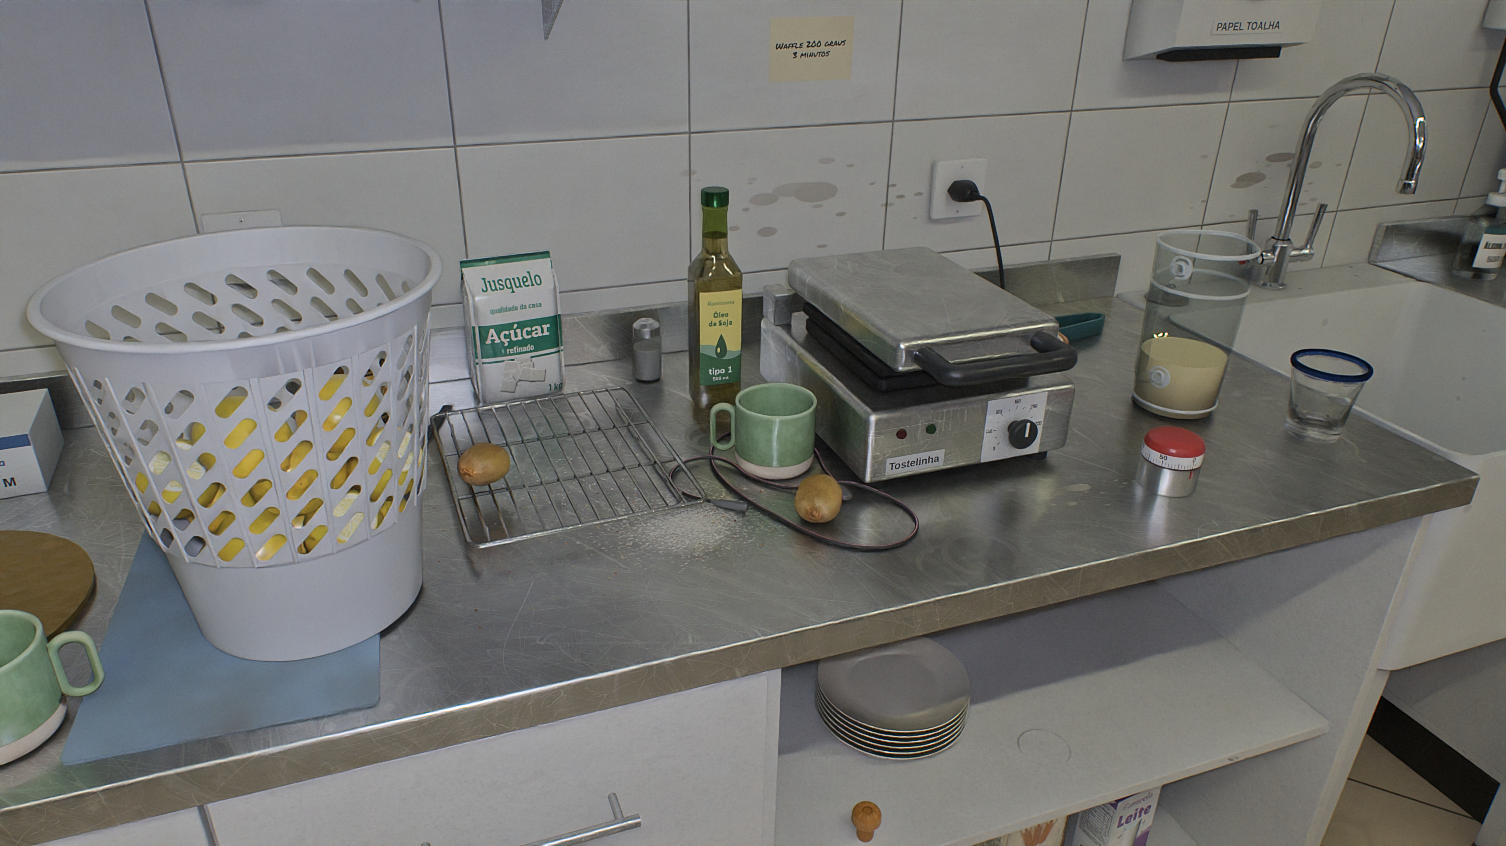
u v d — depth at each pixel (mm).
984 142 1487
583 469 1129
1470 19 1712
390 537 833
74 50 1064
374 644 851
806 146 1393
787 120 1368
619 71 1265
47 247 1131
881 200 1469
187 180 1151
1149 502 1079
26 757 737
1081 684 1415
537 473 1120
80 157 1106
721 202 1164
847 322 1120
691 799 934
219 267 890
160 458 782
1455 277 1783
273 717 773
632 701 848
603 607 904
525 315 1240
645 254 1379
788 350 1216
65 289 772
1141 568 1004
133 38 1077
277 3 1109
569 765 866
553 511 1049
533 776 857
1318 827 1490
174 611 888
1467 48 1737
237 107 1138
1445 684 1854
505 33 1201
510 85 1228
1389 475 1138
